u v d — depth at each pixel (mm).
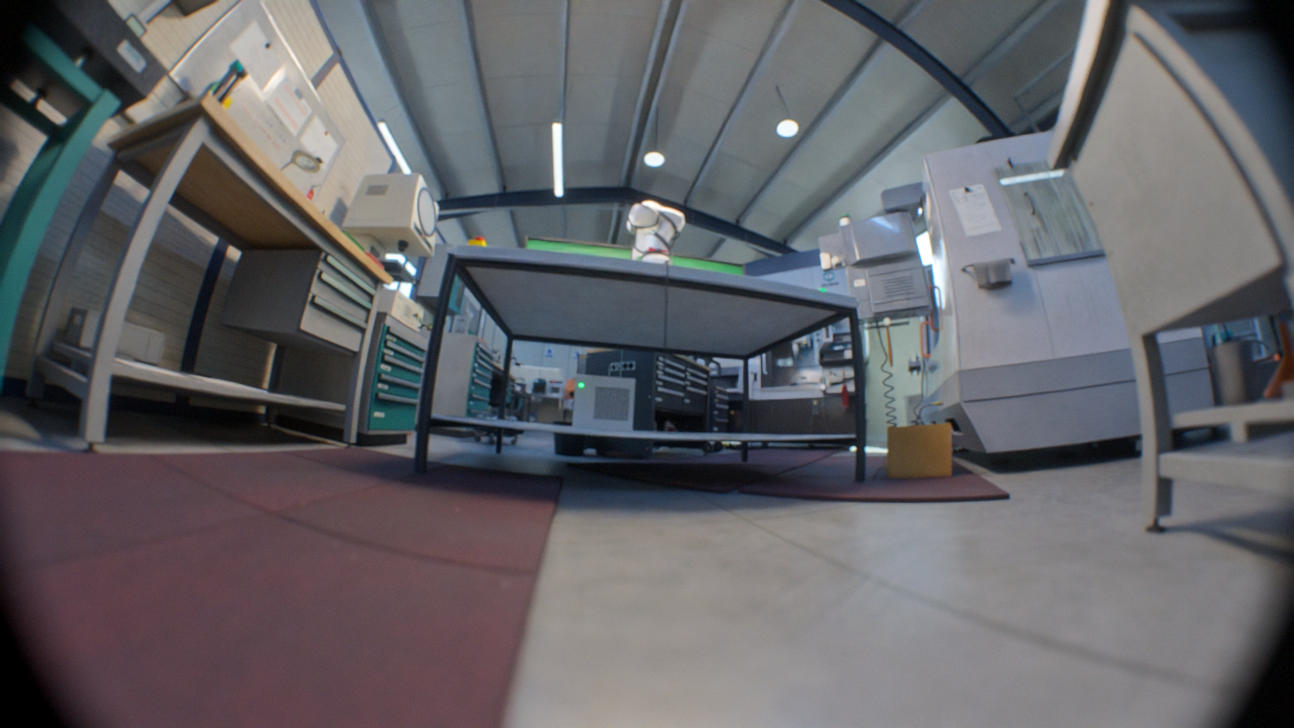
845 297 1399
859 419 1329
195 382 447
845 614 324
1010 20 1509
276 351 1183
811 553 567
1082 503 405
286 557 245
